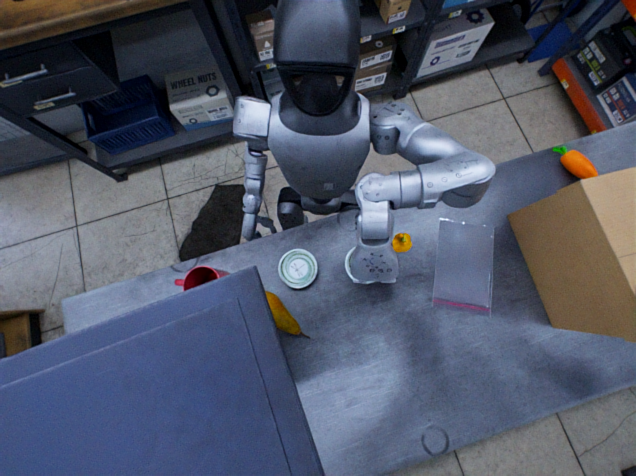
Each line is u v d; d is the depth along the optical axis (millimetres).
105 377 364
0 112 1042
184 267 643
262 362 367
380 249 403
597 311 491
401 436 561
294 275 626
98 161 1526
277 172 1668
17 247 1594
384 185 372
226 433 348
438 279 627
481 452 1334
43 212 1638
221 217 1617
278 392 359
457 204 389
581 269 502
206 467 340
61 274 1556
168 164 1691
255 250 649
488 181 353
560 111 1724
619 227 444
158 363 367
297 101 385
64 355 373
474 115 1729
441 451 554
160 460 342
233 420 351
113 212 1630
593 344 592
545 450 1331
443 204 665
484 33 1492
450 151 391
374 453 555
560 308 568
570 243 511
